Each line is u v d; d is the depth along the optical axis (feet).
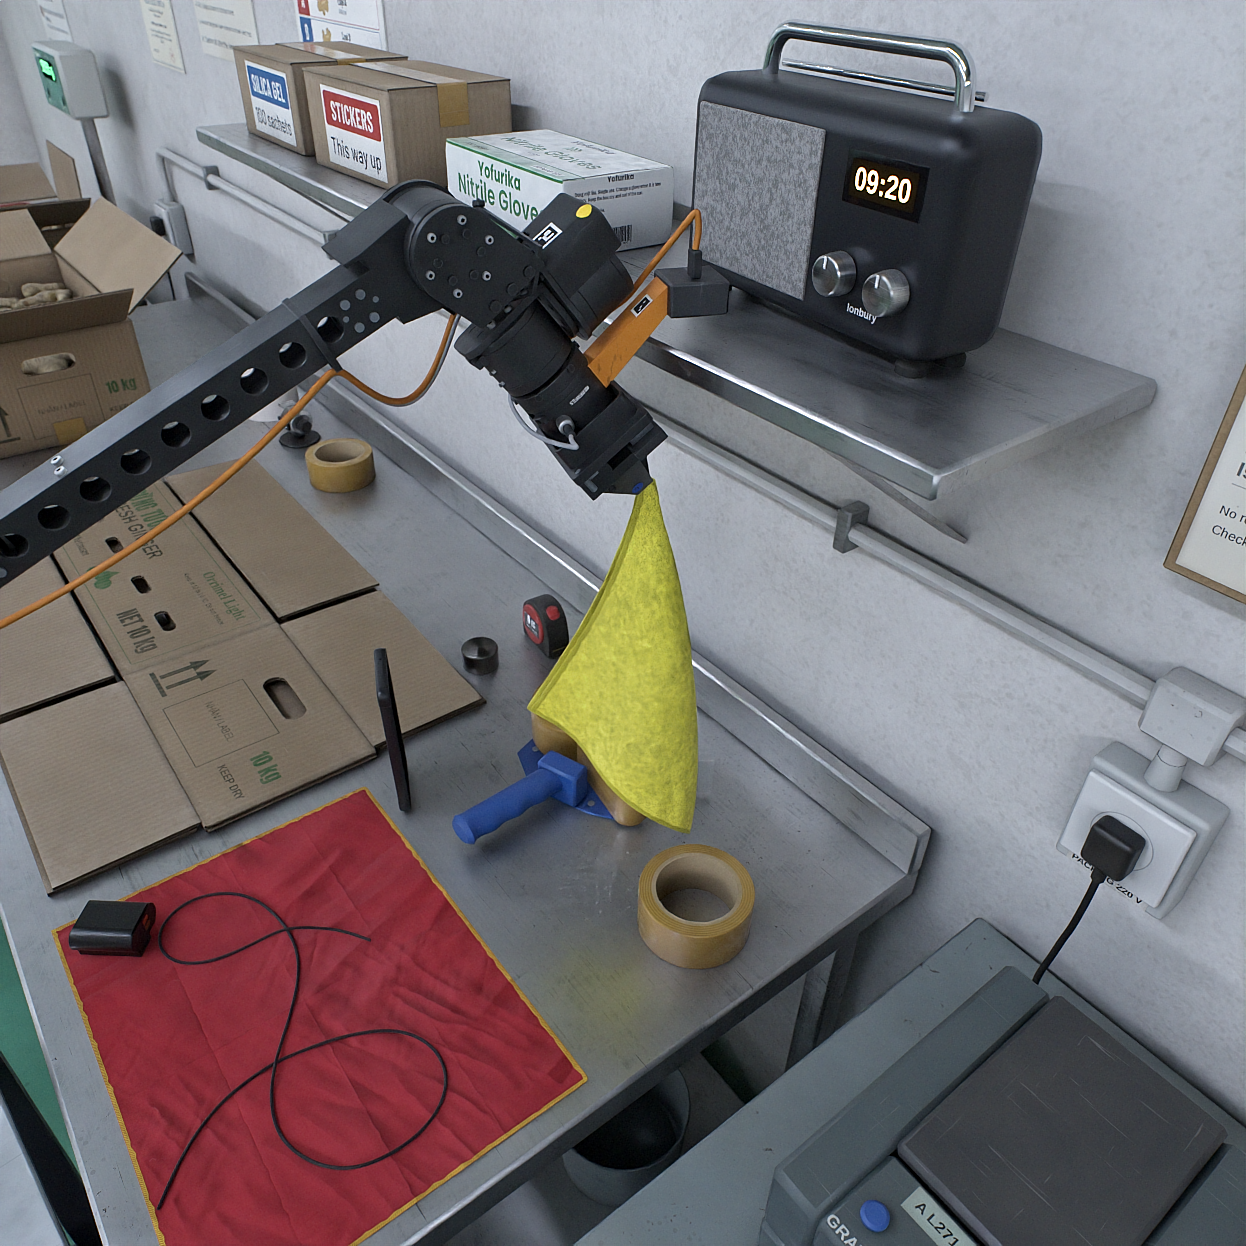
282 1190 2.389
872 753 3.374
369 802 3.433
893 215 1.972
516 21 3.535
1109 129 2.077
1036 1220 1.881
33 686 3.780
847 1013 4.064
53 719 3.638
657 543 2.548
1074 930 2.925
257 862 3.206
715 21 2.814
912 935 3.545
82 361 5.483
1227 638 2.253
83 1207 3.952
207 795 3.387
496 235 1.922
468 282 1.941
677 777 2.913
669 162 3.162
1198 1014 2.676
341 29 4.565
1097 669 2.452
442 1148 2.480
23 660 3.910
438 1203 2.377
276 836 3.298
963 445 1.867
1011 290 2.379
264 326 1.887
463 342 2.154
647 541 2.547
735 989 2.871
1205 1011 2.655
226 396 1.859
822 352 2.252
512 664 4.085
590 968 2.917
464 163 3.058
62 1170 3.781
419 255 1.862
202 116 6.511
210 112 6.364
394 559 4.722
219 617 4.170
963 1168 1.956
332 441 5.392
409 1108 2.561
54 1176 3.766
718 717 3.794
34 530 1.802
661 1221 2.356
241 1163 2.439
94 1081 2.602
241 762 3.514
